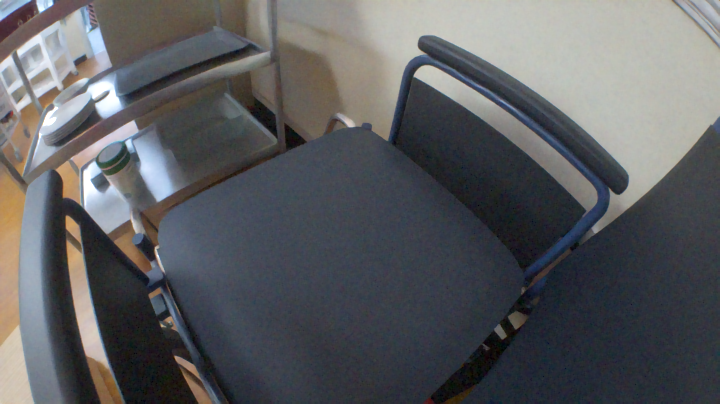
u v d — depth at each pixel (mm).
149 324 305
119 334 211
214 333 289
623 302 148
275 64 691
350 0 530
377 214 382
